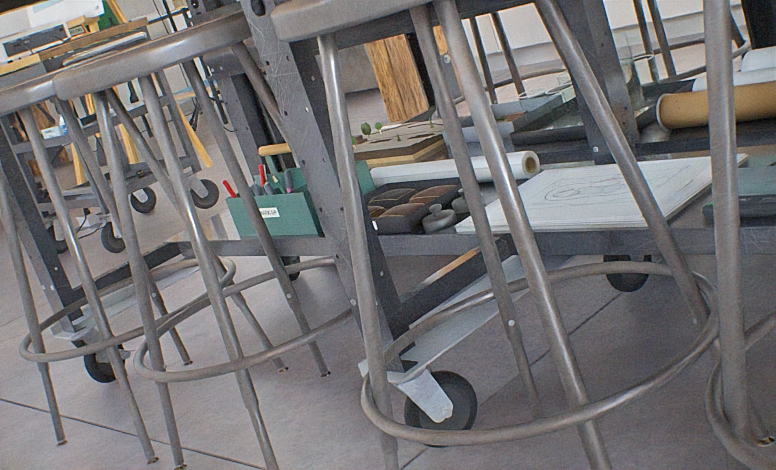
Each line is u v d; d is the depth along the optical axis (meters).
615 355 1.785
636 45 4.669
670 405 1.565
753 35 2.524
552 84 4.430
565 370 1.111
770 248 1.435
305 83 1.463
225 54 2.681
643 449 1.473
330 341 2.314
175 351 2.613
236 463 1.870
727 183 0.931
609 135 1.261
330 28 1.080
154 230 4.234
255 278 2.034
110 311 2.531
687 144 1.981
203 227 2.671
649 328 1.843
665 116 2.038
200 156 5.385
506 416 1.703
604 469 1.119
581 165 2.042
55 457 2.189
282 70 1.480
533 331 1.998
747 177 1.513
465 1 2.059
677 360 1.135
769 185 1.464
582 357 1.820
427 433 1.166
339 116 1.221
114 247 4.000
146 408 2.291
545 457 1.540
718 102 0.911
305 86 1.463
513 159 2.066
